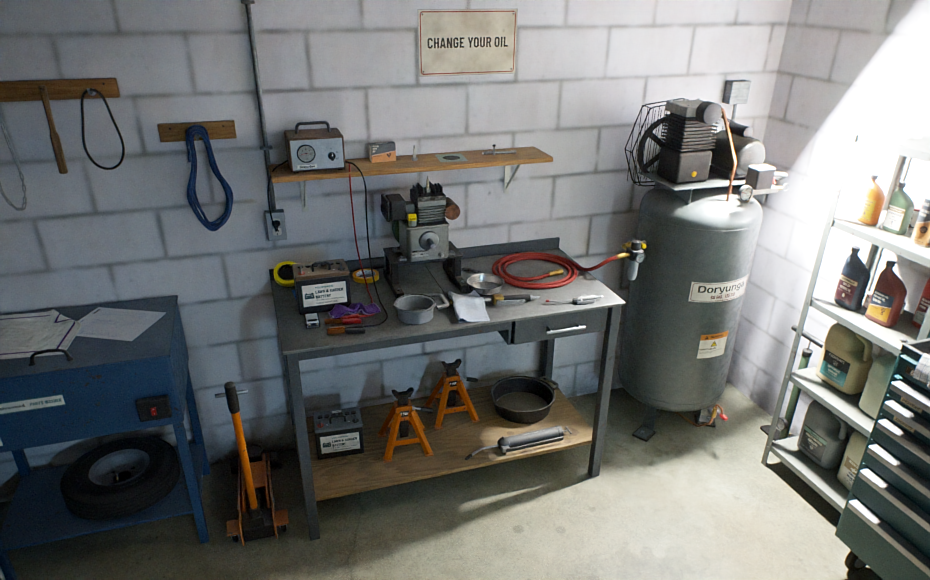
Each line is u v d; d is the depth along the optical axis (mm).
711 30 2897
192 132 2357
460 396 3184
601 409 2836
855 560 2498
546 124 2849
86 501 2458
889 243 2327
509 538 2678
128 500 2478
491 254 3023
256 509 2519
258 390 2978
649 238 2874
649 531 2719
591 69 2804
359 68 2516
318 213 2711
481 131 2773
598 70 2816
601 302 2607
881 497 2264
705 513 2813
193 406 2828
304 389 3049
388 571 2525
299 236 2728
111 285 2582
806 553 2623
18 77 2199
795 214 3101
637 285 3015
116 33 2230
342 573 2515
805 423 2944
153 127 2387
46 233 2430
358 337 2340
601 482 2978
